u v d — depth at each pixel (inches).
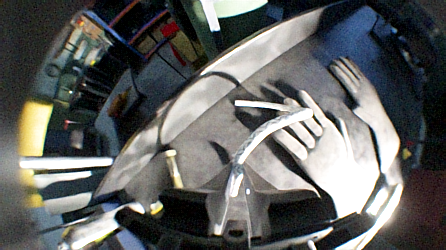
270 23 16.61
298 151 6.48
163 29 38.88
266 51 6.89
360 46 6.24
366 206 4.05
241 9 5.92
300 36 7.34
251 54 6.30
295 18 4.82
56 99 28.85
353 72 6.00
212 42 9.90
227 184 3.22
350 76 6.06
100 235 3.45
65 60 22.95
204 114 9.21
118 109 16.01
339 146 5.77
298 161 6.56
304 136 6.57
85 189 8.81
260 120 8.17
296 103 7.18
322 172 5.74
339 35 7.24
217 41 7.20
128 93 17.19
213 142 8.67
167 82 54.01
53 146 37.63
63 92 32.28
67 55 22.46
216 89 7.51
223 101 9.04
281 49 7.78
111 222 5.11
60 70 23.01
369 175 4.70
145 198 9.30
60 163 2.32
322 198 5.92
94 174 8.95
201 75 5.44
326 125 6.35
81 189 7.99
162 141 8.45
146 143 6.99
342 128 6.03
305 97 7.06
